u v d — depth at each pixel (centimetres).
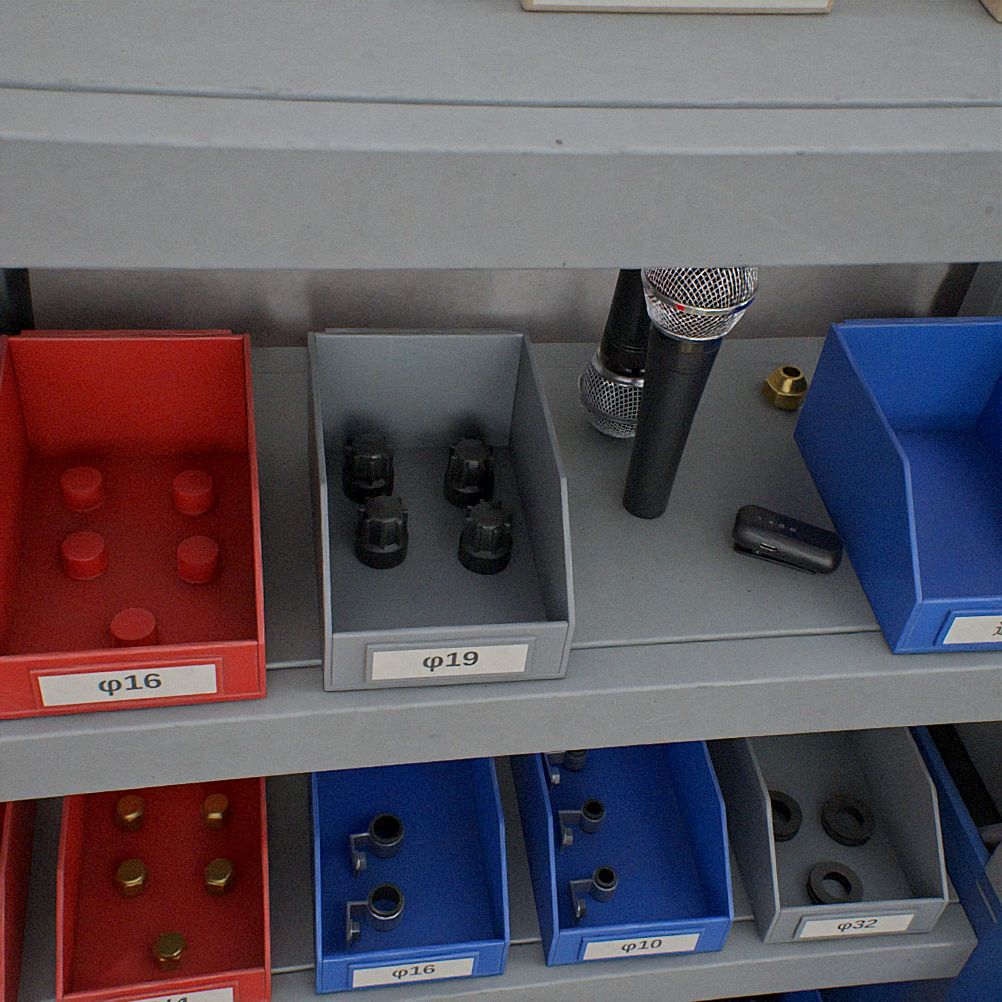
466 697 58.3
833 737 92.0
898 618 61.9
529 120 41.1
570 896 80.0
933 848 81.3
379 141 39.2
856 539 65.9
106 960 75.5
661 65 44.2
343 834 82.4
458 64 42.7
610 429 69.7
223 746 57.4
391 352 64.2
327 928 78.1
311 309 77.2
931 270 83.2
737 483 70.1
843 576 66.0
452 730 59.5
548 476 60.1
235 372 63.4
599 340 82.4
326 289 76.4
